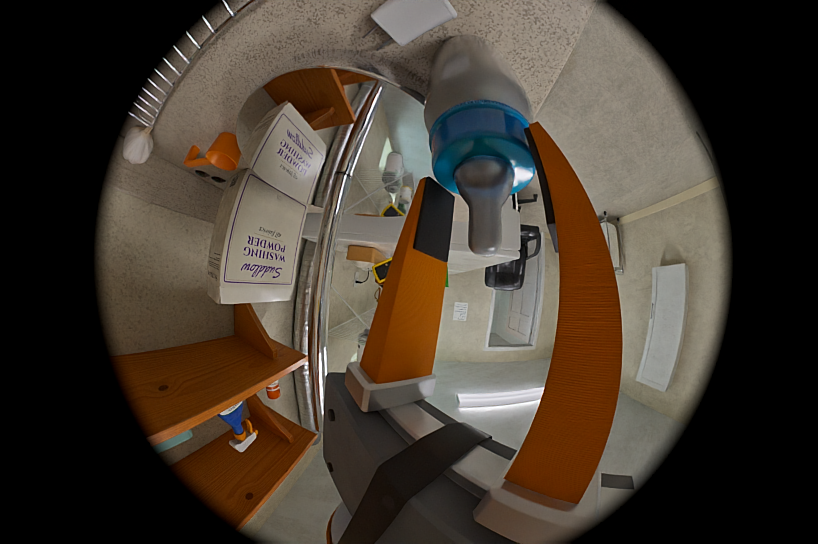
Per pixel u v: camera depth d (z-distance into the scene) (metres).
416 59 0.068
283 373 0.264
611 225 1.255
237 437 0.119
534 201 1.530
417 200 0.063
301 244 0.633
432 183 0.065
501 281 1.856
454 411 1.222
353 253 0.543
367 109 0.094
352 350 1.269
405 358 0.053
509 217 0.440
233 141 0.107
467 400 1.323
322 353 0.165
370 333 0.058
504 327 3.673
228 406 0.108
